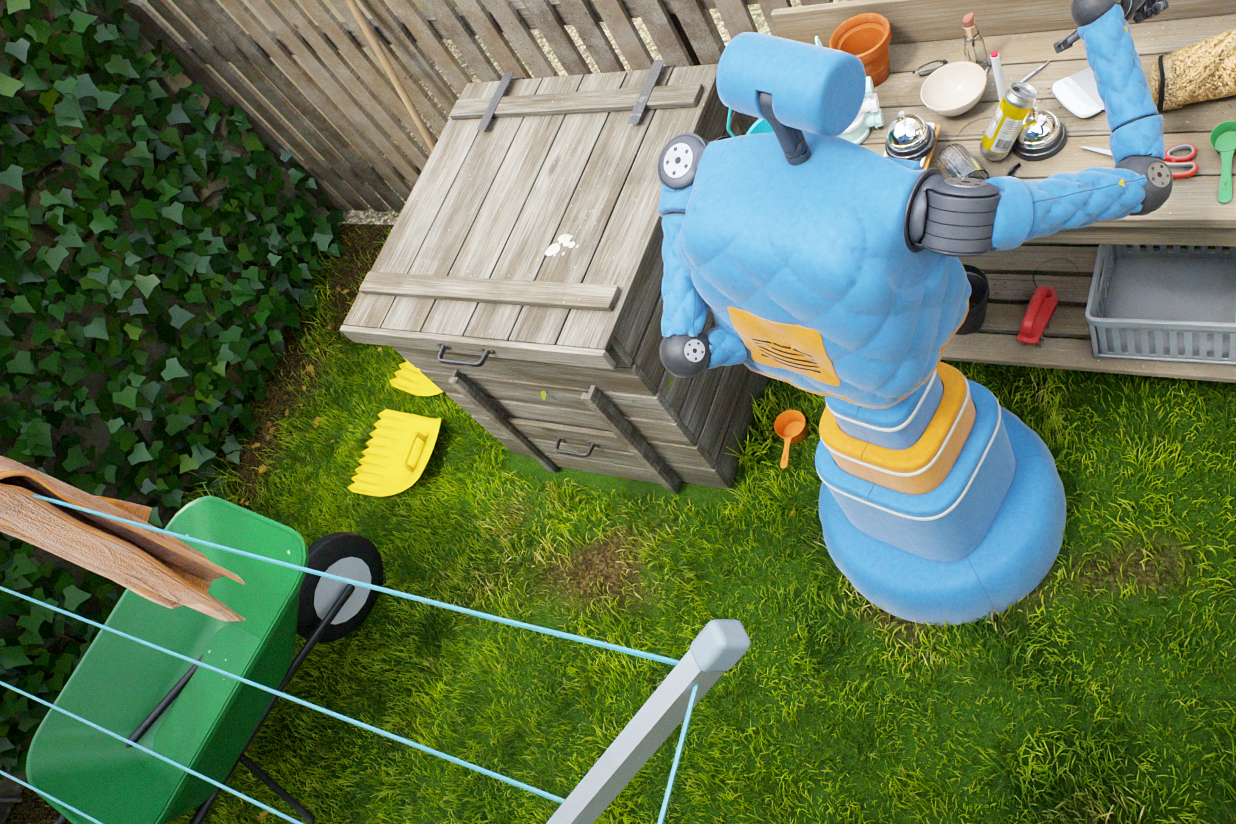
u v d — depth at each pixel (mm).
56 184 3351
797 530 2724
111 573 1568
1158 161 1578
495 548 3155
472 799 2765
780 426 2899
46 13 3318
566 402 2714
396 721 3010
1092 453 2511
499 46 2984
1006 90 1940
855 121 2173
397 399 3674
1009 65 2146
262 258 3930
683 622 2762
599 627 2835
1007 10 2134
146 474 3554
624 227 2395
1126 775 2113
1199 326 2135
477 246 2591
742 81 1514
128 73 3406
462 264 2582
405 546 3328
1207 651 2199
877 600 2473
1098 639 2303
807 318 1623
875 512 2260
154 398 3501
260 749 3178
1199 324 2131
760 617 2673
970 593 2323
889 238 1514
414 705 3010
